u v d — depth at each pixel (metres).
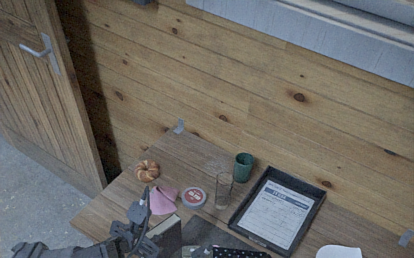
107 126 1.908
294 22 0.956
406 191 1.149
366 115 1.045
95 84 1.700
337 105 1.074
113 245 0.778
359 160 1.167
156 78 1.435
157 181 1.393
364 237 1.280
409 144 1.033
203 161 1.456
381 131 1.053
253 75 1.167
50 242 2.112
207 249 0.740
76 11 1.423
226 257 1.216
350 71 0.981
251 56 1.122
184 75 1.338
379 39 0.871
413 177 1.100
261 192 1.368
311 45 0.974
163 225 0.963
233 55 1.156
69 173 2.193
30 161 2.450
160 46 1.304
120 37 1.387
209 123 1.445
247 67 1.158
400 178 1.128
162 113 1.569
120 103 1.694
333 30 0.915
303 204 1.342
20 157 2.467
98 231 1.263
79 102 1.552
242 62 1.163
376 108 1.013
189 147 1.497
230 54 1.160
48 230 2.156
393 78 0.915
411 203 1.170
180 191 1.370
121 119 1.785
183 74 1.337
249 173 1.357
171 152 1.479
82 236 2.140
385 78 0.943
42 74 1.559
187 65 1.297
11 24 1.415
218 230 1.278
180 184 1.388
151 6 1.202
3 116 2.215
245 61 1.147
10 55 1.613
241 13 1.022
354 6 0.925
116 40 1.411
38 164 2.437
